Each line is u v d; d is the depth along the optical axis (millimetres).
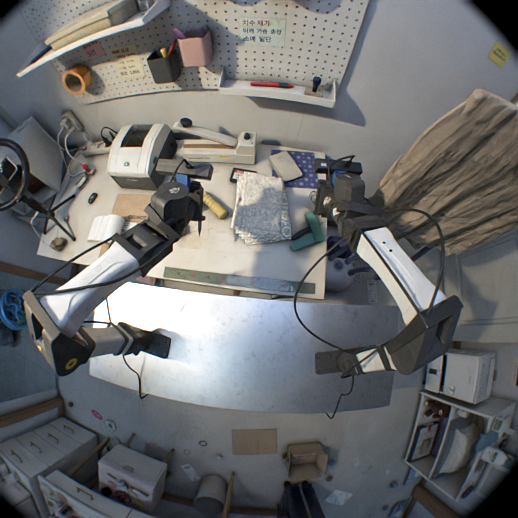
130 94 598
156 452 1125
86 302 275
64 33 224
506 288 752
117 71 494
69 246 733
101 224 703
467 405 733
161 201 349
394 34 299
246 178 725
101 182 804
